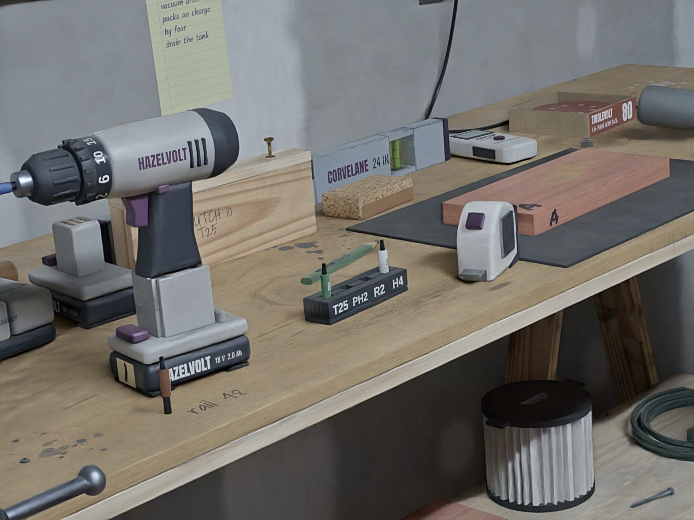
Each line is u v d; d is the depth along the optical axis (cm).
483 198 176.1
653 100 207.3
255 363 137.1
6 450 122.1
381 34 228.8
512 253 159.1
